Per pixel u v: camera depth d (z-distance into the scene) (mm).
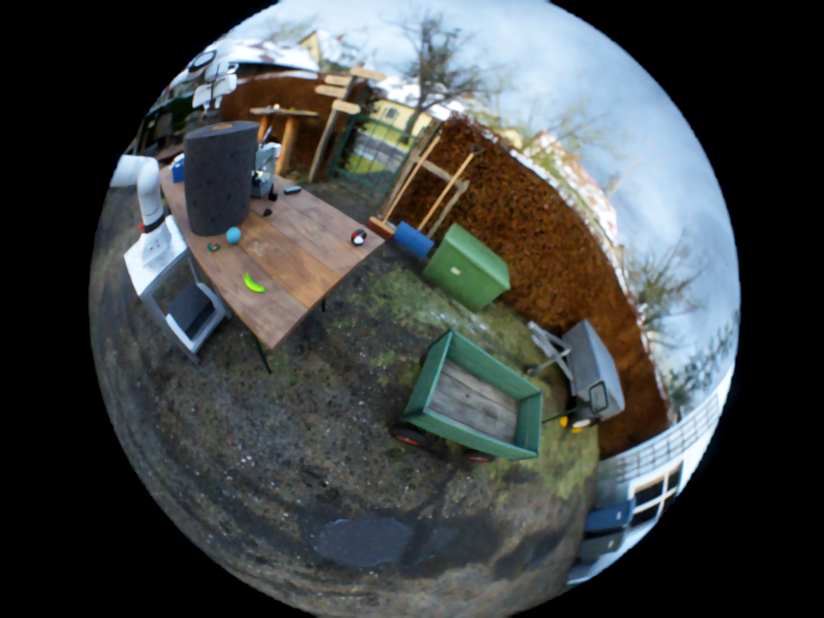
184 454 296
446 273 2084
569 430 1889
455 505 889
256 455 616
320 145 1961
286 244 644
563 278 2261
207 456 409
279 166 1961
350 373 1243
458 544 641
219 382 718
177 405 434
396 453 1033
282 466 663
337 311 1471
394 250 2268
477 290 2068
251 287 474
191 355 592
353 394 1165
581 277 2156
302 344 1184
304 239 704
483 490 1030
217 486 329
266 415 798
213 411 598
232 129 268
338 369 1217
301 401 969
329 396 1080
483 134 1634
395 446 1063
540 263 2369
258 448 650
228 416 647
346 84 1309
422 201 2438
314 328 1296
